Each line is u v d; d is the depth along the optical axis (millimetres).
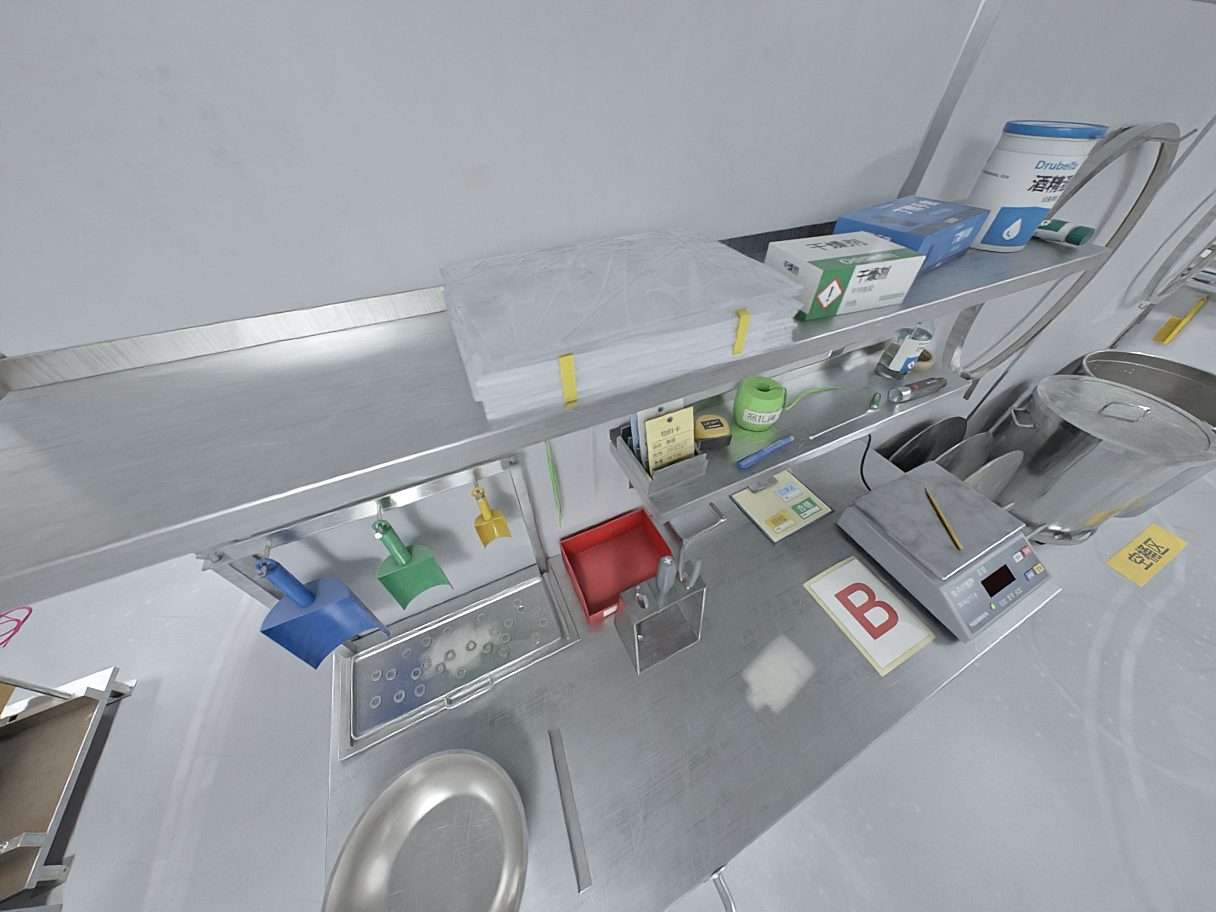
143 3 268
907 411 849
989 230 635
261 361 394
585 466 792
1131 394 1653
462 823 610
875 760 1290
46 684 1433
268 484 278
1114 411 1560
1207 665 1504
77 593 1681
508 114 392
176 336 382
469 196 420
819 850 1140
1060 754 1304
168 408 339
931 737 1336
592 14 373
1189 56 832
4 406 340
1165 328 2626
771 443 769
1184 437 1458
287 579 523
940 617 825
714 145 502
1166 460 1377
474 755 607
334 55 319
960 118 657
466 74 360
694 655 790
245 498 269
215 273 369
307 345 417
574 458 762
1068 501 1626
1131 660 1515
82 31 265
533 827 610
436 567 663
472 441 316
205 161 324
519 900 501
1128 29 702
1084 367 1924
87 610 1629
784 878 1100
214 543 272
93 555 242
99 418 329
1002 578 849
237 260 370
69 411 335
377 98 345
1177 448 1417
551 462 740
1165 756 1302
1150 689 1444
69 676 1453
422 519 684
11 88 266
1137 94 835
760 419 760
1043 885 1094
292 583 530
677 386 386
